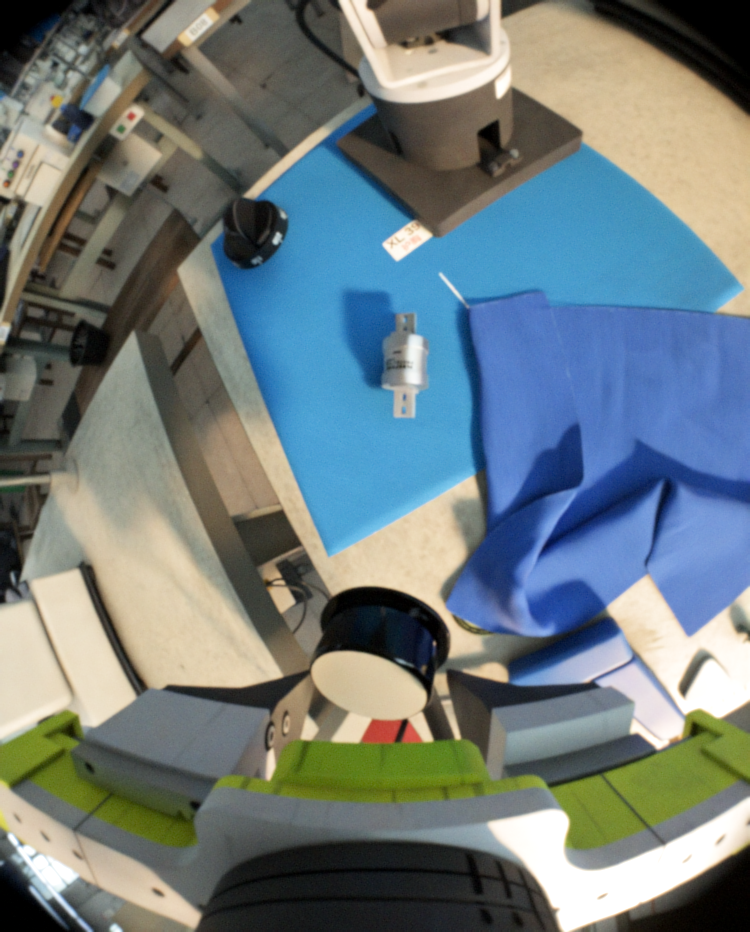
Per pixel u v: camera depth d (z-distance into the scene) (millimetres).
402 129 149
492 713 67
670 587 149
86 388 951
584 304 165
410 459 213
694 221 126
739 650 126
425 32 81
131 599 364
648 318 149
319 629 1133
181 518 305
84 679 311
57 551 483
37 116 807
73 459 414
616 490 164
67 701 282
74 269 1027
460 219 184
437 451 206
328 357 232
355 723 223
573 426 170
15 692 230
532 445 182
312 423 240
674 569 147
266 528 584
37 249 676
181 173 1402
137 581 352
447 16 69
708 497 130
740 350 124
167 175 1461
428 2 62
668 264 139
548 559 174
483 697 79
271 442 255
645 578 158
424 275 202
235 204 215
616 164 142
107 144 633
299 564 1071
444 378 202
